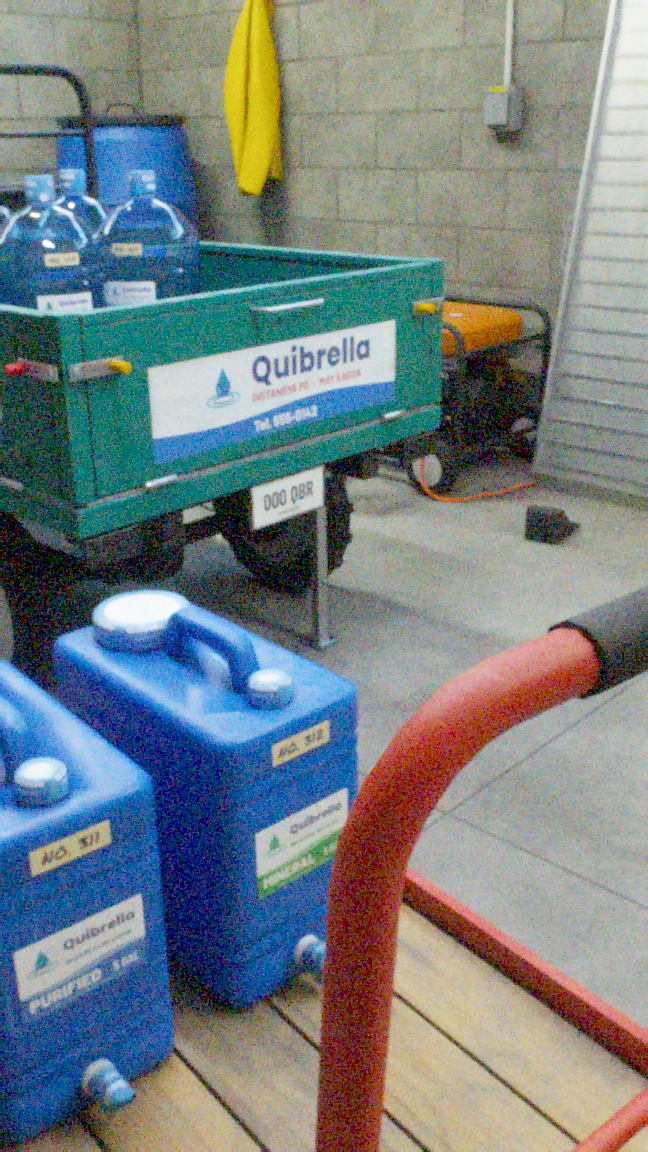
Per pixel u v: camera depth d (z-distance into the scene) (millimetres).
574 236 3557
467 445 3920
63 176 2880
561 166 3760
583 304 3582
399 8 4019
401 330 2368
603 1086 1081
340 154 4389
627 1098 1067
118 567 2211
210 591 2970
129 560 2552
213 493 2081
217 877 1118
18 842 925
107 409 1856
